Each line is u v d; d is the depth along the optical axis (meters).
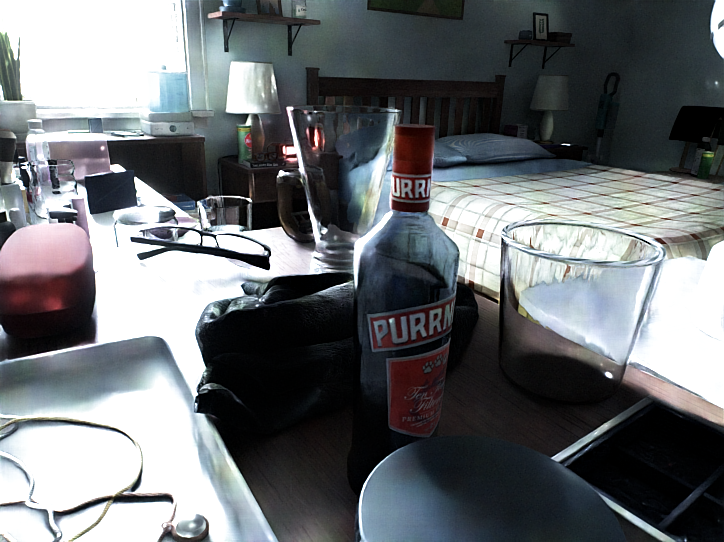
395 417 0.212
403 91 3.213
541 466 0.187
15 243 0.419
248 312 0.295
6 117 2.037
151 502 0.224
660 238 1.599
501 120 3.796
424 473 0.181
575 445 0.238
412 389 0.207
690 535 0.212
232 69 2.524
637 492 0.234
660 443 0.266
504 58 3.639
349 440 0.272
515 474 0.182
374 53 3.089
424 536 0.156
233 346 0.296
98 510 0.219
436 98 3.426
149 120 2.282
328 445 0.268
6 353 0.343
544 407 0.305
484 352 0.364
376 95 3.120
